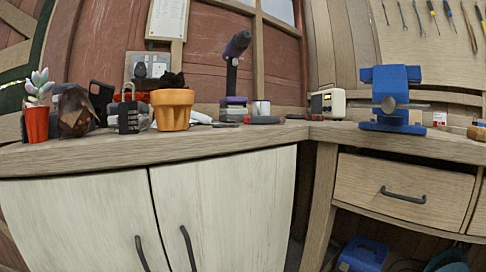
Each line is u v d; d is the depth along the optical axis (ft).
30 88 0.372
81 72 1.392
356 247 1.837
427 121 1.579
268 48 3.099
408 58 1.715
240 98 1.715
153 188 0.776
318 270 1.583
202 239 0.961
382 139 0.919
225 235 1.063
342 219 3.178
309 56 3.650
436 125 1.225
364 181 1.103
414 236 1.713
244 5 2.544
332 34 3.049
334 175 1.351
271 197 1.287
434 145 0.586
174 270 0.851
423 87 1.669
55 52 1.003
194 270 0.813
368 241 1.874
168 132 0.850
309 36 3.549
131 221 0.704
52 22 0.842
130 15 1.646
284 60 3.386
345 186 1.247
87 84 1.472
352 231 2.578
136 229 0.719
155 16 1.749
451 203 0.451
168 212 0.827
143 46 1.850
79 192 0.536
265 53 3.064
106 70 1.605
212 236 1.003
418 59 1.556
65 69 1.174
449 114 1.198
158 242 0.793
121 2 1.515
